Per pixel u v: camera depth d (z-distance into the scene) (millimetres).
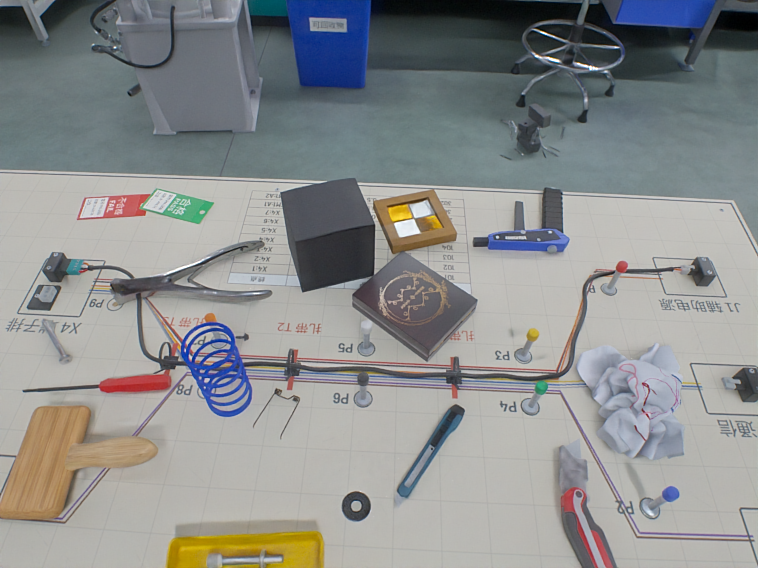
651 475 586
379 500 568
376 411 631
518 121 2414
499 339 695
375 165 2211
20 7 3078
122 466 542
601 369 663
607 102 2521
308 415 627
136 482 575
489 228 817
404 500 568
